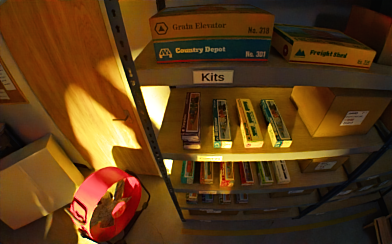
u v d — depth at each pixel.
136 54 0.930
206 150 0.666
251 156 0.642
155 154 0.685
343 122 0.573
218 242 1.327
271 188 0.857
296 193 1.082
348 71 0.357
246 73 0.405
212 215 1.436
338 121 0.575
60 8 0.750
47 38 0.875
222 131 0.682
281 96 0.896
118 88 1.110
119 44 0.379
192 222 1.499
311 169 0.858
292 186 0.843
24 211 1.297
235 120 0.783
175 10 0.430
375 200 1.192
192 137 0.648
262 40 0.370
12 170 1.166
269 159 0.650
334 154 0.605
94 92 1.152
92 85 1.110
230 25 0.356
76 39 0.880
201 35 0.379
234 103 0.881
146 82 0.451
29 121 1.516
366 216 1.150
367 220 1.112
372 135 0.595
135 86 0.460
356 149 0.574
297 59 0.388
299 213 1.313
